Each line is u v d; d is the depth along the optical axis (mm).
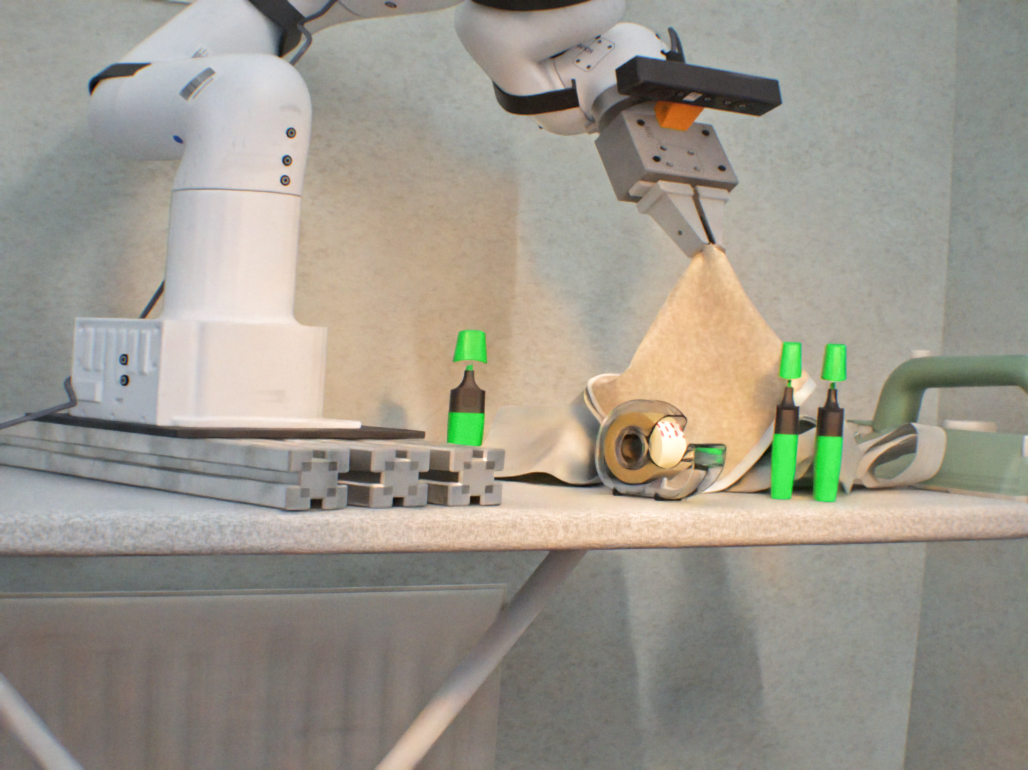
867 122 1923
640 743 1833
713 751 1878
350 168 1638
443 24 1672
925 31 1956
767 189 1863
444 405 1700
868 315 1938
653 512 1151
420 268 1678
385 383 1669
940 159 1976
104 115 1227
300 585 1641
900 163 1948
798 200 1883
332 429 1167
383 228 1658
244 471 1069
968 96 1963
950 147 1982
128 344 1144
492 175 1708
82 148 1516
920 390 1537
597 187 1764
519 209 1724
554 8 1382
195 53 1282
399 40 1652
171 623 1508
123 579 1559
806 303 1896
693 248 1377
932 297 1981
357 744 1603
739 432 1342
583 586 1786
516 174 1720
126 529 981
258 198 1167
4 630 1438
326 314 1636
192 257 1168
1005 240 1916
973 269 1955
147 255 1551
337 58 1623
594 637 1797
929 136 1966
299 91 1178
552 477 1404
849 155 1913
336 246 1636
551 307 1748
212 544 1007
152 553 993
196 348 1128
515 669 1755
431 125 1674
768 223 1866
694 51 1809
